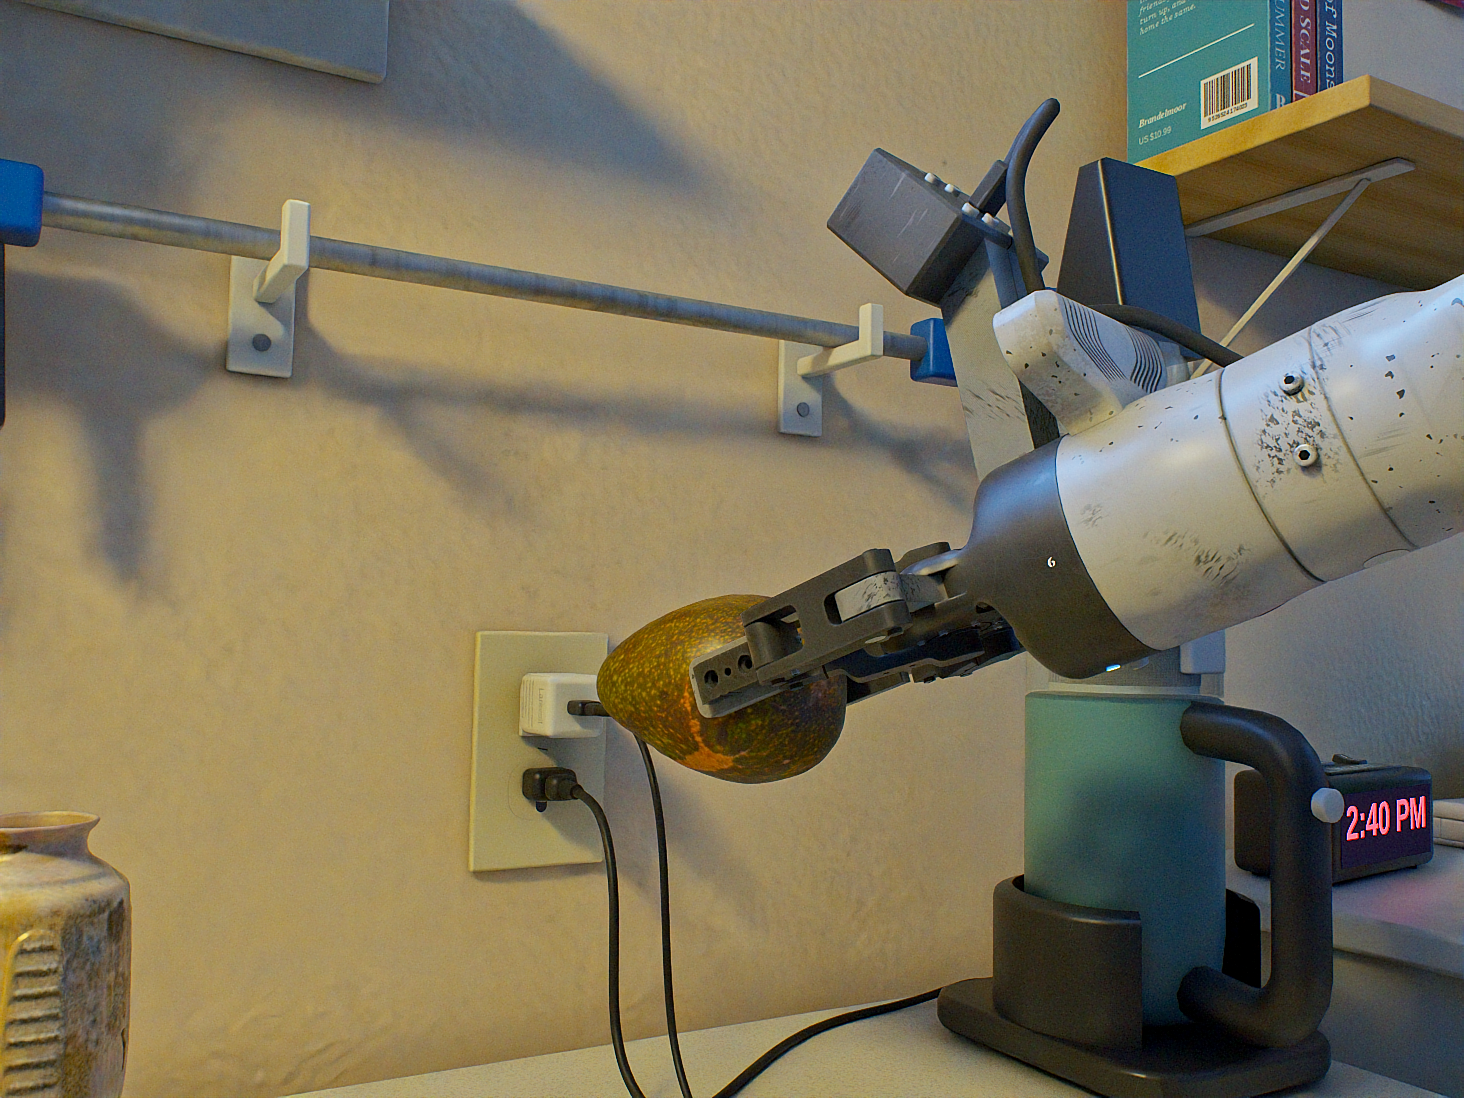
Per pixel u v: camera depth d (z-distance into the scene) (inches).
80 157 21.66
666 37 27.50
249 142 23.06
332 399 23.58
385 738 23.77
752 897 27.55
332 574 23.43
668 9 27.56
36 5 21.33
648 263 27.02
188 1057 21.83
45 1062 14.02
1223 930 23.81
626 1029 25.92
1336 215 31.22
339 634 23.44
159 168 22.28
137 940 21.52
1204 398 14.58
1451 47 42.58
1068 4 33.66
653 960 26.30
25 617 20.92
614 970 21.54
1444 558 40.98
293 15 23.09
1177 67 32.00
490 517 25.00
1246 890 28.60
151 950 21.62
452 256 24.86
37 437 21.13
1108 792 23.32
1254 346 36.78
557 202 26.04
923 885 29.88
